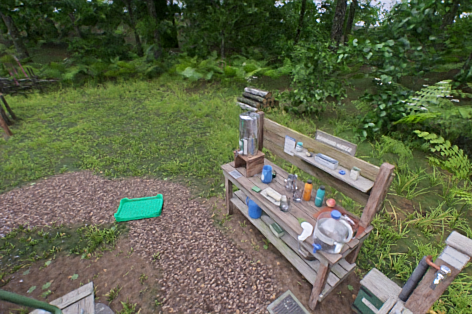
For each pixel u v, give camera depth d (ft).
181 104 25.913
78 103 25.616
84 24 59.648
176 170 13.208
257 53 48.064
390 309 5.228
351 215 6.555
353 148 6.029
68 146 16.066
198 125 20.115
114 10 59.977
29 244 8.666
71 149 15.772
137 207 10.462
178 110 24.080
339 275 6.591
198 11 55.918
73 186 11.933
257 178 8.235
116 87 32.447
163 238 8.934
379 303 5.436
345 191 6.576
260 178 8.237
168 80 38.649
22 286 7.265
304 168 7.741
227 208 9.986
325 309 6.648
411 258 8.216
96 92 28.536
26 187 11.843
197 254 8.292
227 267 7.834
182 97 29.083
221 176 12.914
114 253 8.292
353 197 6.403
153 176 12.845
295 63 35.490
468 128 12.332
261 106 22.707
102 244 8.644
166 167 13.544
